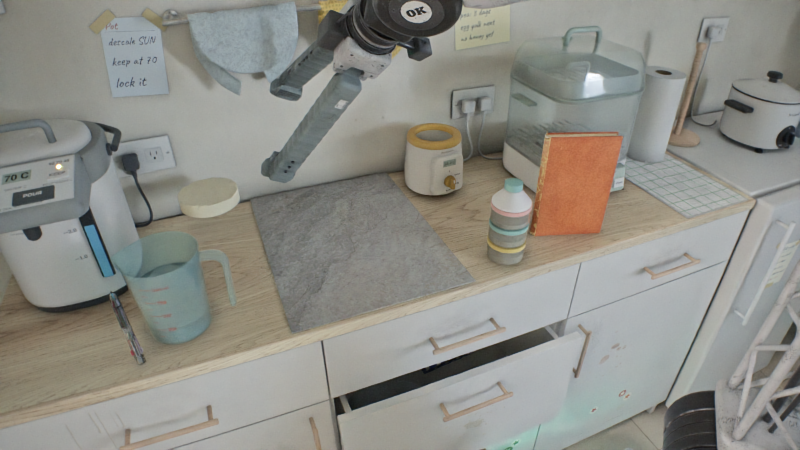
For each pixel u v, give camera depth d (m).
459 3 0.472
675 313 1.298
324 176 1.213
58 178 0.677
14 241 0.739
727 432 0.583
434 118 1.253
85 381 0.716
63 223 0.752
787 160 1.355
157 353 0.767
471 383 0.975
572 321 1.109
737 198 1.171
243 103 1.046
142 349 0.740
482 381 0.987
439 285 0.904
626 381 1.389
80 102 0.915
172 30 0.919
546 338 1.127
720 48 1.533
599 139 0.927
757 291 1.274
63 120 0.805
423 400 0.941
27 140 0.733
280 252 0.984
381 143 1.229
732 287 1.300
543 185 0.972
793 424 0.590
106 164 0.797
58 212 0.657
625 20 1.329
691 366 1.487
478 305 0.947
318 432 0.955
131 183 1.034
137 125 0.981
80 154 0.742
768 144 1.372
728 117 1.435
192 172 1.077
